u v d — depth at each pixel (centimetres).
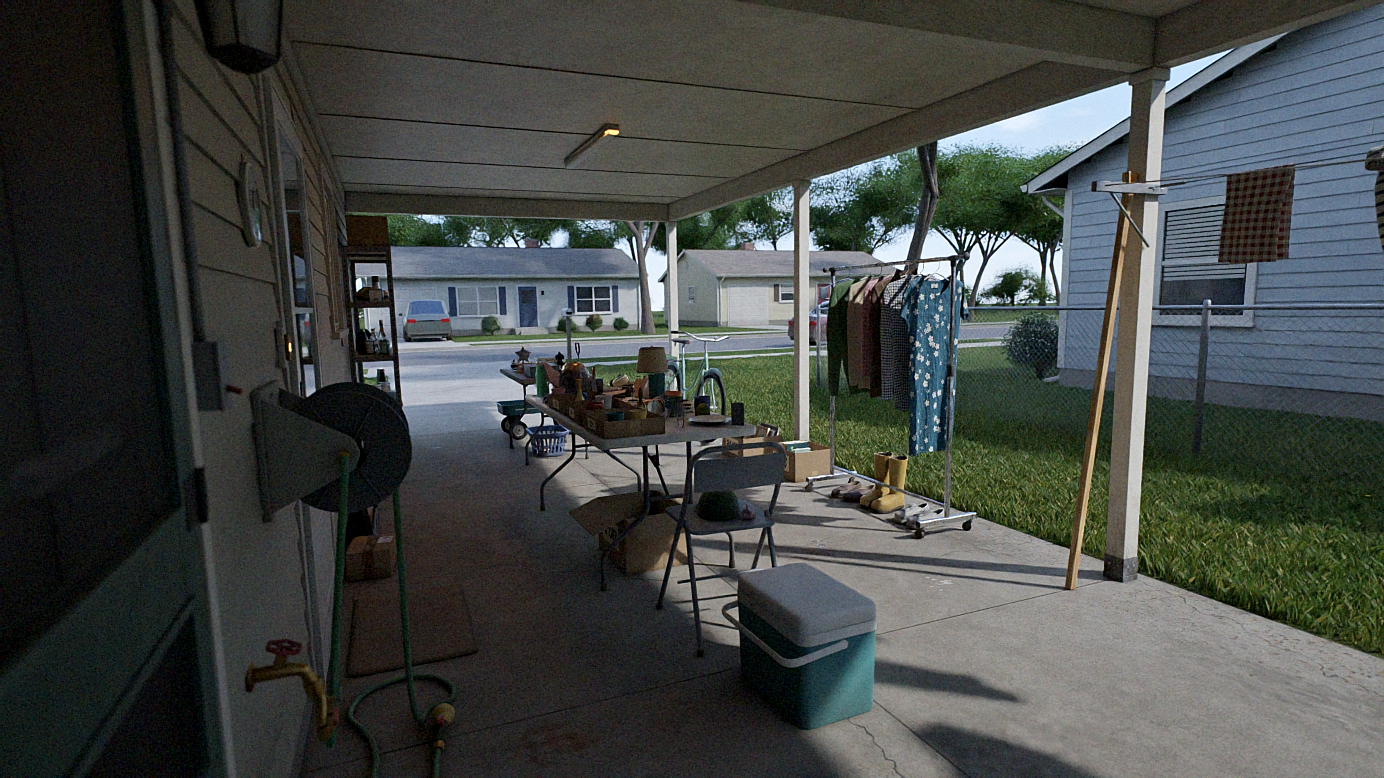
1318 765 199.8
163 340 90.2
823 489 499.8
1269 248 262.0
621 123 449.3
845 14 241.3
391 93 378.3
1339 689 237.6
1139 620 289.8
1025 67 357.0
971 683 244.7
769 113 432.7
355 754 212.7
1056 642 272.6
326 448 177.1
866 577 339.7
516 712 232.7
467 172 601.2
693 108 418.2
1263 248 263.8
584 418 332.4
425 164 564.9
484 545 396.6
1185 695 235.3
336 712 151.1
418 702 239.9
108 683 68.3
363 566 348.8
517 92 380.4
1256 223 264.9
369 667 261.1
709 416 347.7
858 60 340.9
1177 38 290.5
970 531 403.7
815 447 551.8
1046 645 270.4
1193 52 285.3
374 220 564.0
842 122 458.3
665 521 346.6
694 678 251.8
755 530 412.9
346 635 290.5
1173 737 213.2
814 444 552.8
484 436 733.2
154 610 81.9
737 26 295.9
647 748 212.4
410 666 211.8
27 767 53.4
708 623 294.2
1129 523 326.0
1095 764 201.5
